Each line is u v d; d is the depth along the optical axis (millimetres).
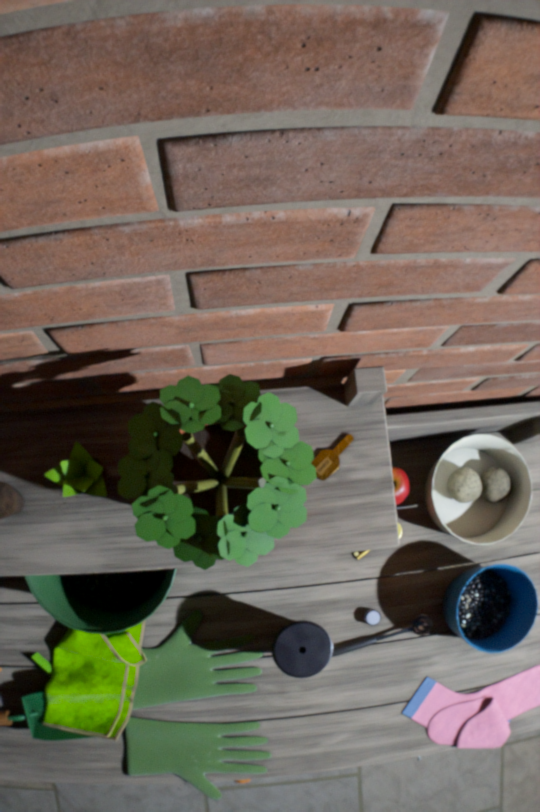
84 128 234
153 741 936
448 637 975
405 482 966
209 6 178
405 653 970
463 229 354
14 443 654
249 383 496
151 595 955
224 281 410
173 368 616
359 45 198
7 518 639
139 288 411
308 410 663
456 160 277
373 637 965
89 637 944
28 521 639
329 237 355
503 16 180
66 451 653
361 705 954
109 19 178
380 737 943
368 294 455
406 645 973
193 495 572
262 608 983
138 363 579
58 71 198
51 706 936
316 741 942
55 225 316
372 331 550
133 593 955
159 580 971
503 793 1687
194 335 513
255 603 985
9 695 949
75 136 243
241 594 987
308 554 637
